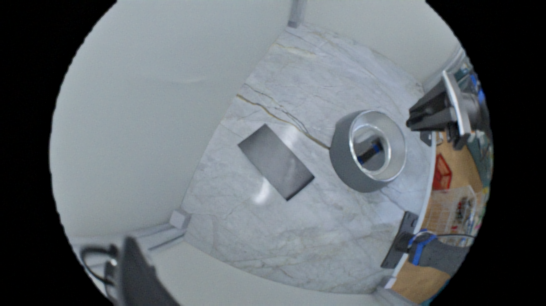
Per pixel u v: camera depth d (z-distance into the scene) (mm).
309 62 451
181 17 130
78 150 74
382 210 361
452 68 219
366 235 349
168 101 207
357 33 446
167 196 297
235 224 361
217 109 369
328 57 458
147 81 149
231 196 374
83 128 76
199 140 351
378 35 397
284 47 466
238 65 354
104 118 106
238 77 387
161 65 157
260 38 373
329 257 340
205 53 226
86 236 75
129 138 158
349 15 380
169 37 138
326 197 372
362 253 338
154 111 187
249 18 268
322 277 328
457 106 93
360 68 452
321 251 345
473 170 1231
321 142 399
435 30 155
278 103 420
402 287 964
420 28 219
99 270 56
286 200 352
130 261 52
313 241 351
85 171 89
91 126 89
